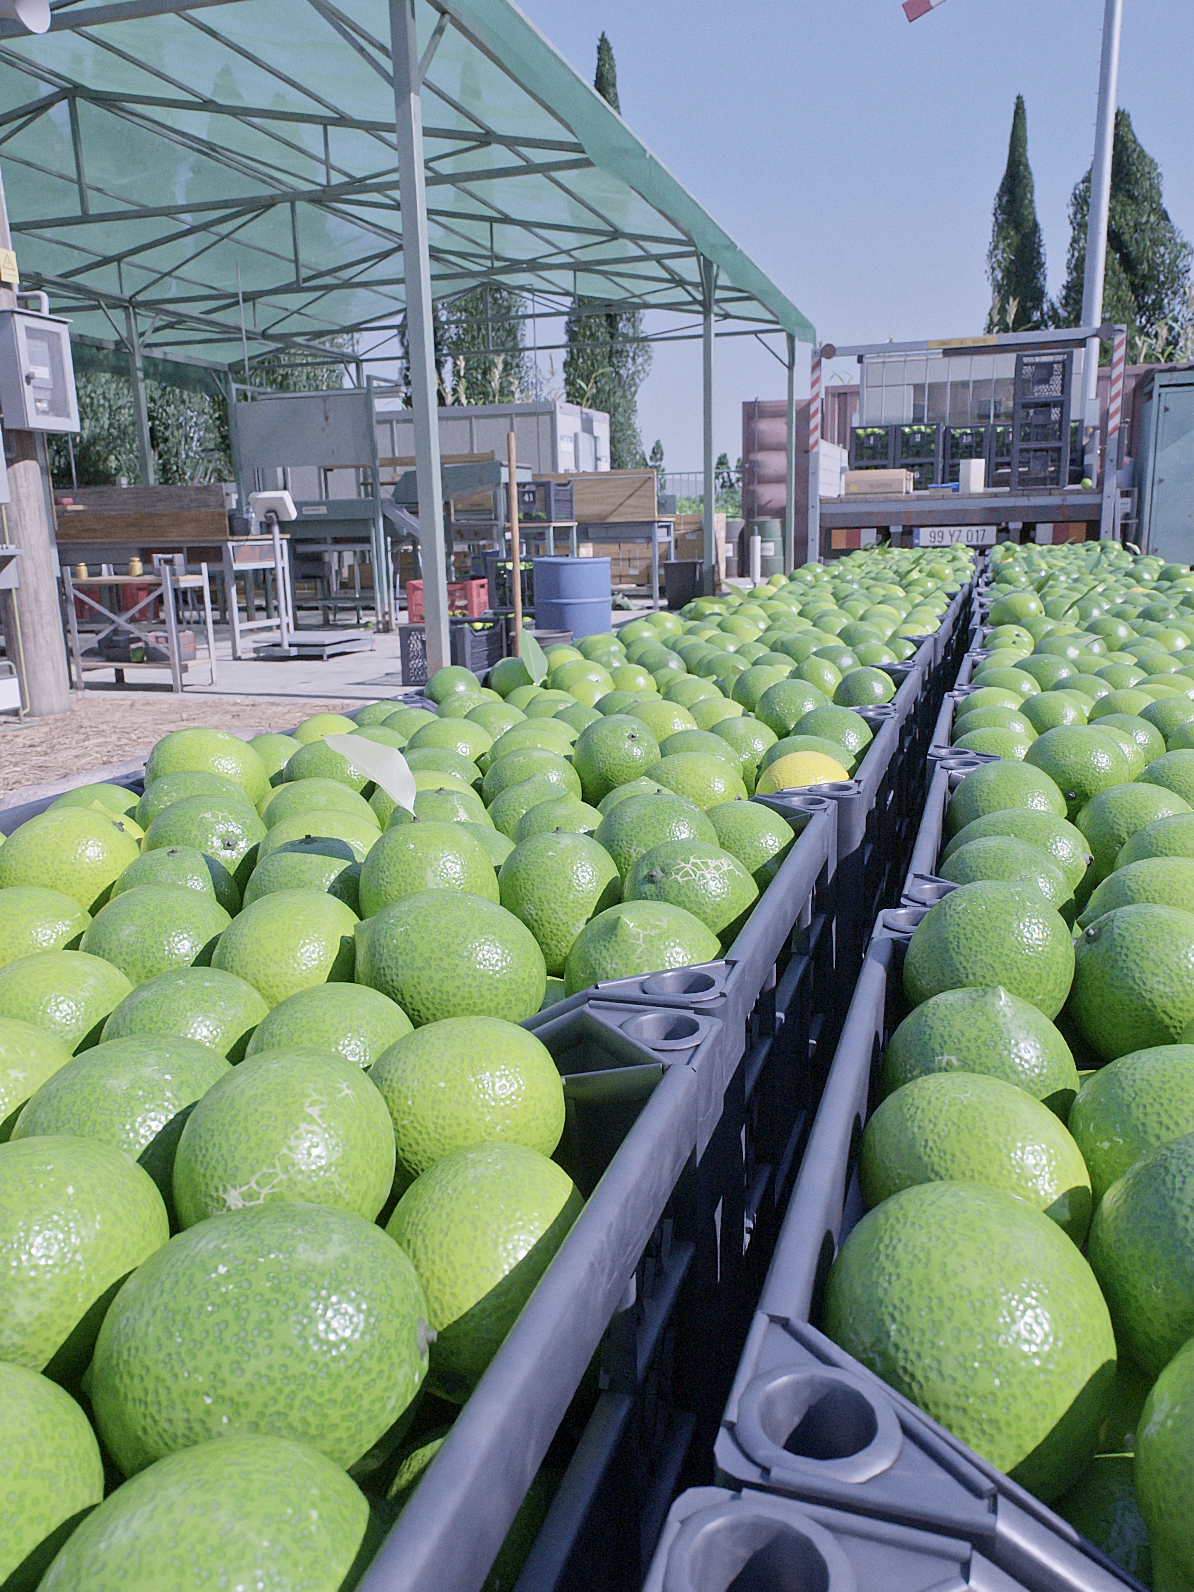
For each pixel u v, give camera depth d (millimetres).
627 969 512
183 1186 336
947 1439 258
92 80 8345
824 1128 361
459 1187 338
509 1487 253
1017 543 8131
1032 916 469
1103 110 14516
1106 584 2748
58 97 8547
